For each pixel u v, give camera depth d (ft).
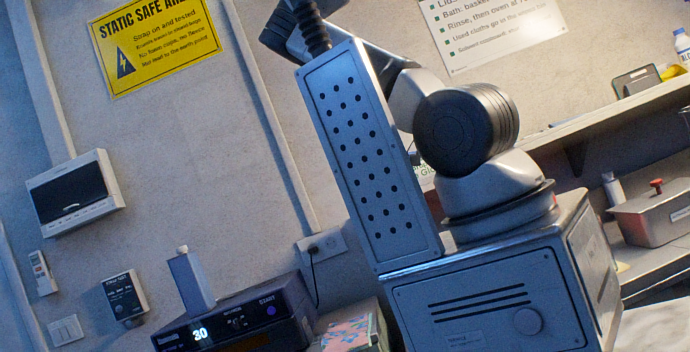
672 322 2.345
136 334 5.590
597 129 5.383
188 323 4.253
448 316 2.166
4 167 5.720
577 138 4.932
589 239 2.137
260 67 5.584
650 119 5.354
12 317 5.682
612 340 2.043
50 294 5.654
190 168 5.599
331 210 5.510
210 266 5.563
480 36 5.459
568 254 1.869
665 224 3.718
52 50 5.721
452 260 2.106
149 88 5.644
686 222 3.717
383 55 2.459
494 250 1.999
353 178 2.309
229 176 5.574
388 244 2.272
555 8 5.424
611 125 5.376
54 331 5.583
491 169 2.110
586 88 5.399
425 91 2.326
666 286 3.336
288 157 5.491
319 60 2.282
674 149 5.332
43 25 5.735
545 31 5.424
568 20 5.425
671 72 4.736
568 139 5.164
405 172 2.152
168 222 5.598
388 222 2.252
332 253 5.466
